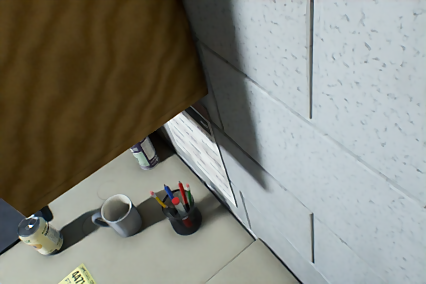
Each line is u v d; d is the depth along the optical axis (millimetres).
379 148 346
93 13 433
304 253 731
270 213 757
